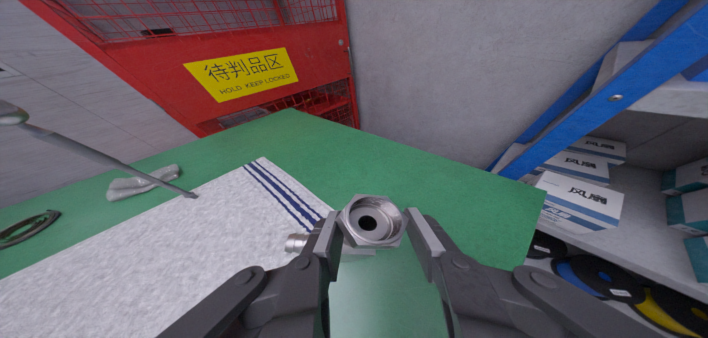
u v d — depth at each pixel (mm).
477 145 810
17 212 394
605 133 508
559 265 593
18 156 724
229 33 549
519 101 589
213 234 287
